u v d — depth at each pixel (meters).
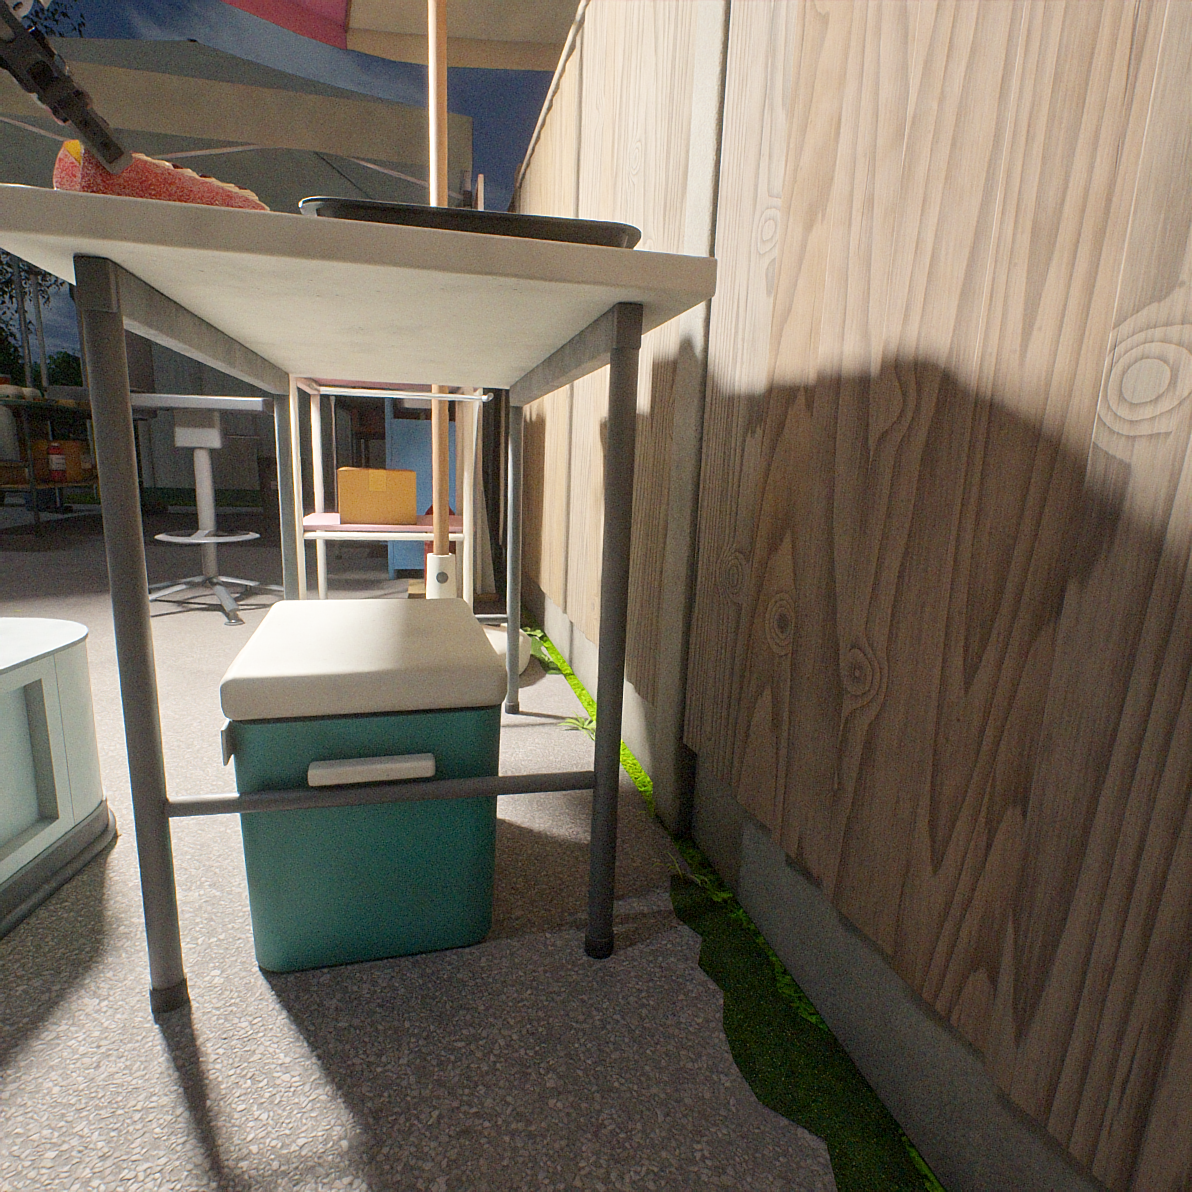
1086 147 0.400
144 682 0.632
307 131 3.356
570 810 1.126
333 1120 0.587
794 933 0.761
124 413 0.589
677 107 1.015
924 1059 0.564
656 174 1.113
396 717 0.716
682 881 0.941
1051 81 0.418
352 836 0.733
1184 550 0.350
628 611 1.280
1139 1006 0.377
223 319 0.807
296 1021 0.688
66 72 0.515
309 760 0.703
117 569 0.606
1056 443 0.422
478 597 2.749
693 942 0.823
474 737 0.744
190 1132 0.572
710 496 0.921
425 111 3.447
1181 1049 0.349
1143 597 0.368
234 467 7.156
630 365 0.665
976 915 0.487
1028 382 0.438
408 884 0.762
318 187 5.199
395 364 1.149
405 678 0.710
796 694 0.708
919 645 0.542
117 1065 0.632
